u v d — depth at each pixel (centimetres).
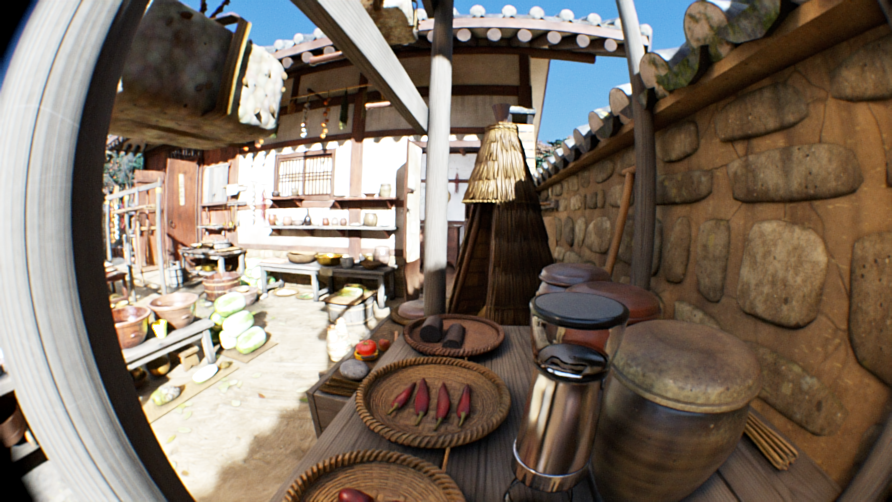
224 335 176.3
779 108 26.7
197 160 382.5
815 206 22.7
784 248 29.3
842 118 13.8
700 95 45.5
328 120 329.2
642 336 21.2
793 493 9.0
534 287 106.3
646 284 68.1
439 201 71.6
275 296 338.0
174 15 8.4
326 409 98.8
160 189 199.1
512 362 52.6
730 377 13.4
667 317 69.1
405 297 324.1
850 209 15.4
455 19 212.4
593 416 15.0
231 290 290.9
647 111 62.9
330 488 20.5
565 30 203.7
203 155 395.2
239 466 80.4
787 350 26.7
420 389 40.2
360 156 357.4
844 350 14.5
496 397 38.7
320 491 19.7
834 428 11.4
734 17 24.9
